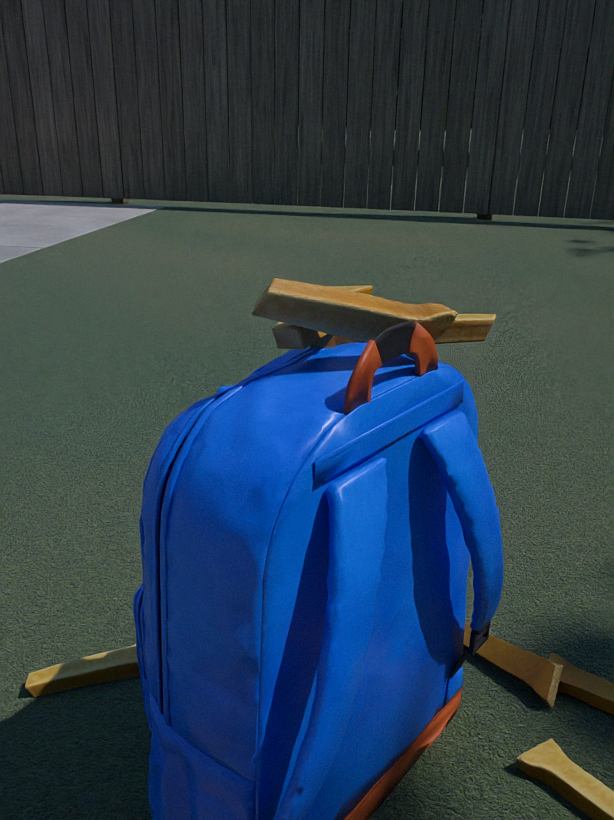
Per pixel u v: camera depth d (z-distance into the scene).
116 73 4.315
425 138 4.104
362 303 0.495
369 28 3.941
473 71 3.916
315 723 0.457
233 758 0.492
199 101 4.280
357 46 3.989
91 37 4.258
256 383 0.497
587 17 3.709
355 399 0.460
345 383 0.497
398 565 0.568
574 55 3.789
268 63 4.117
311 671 0.505
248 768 0.487
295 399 0.476
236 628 0.452
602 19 3.696
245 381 0.506
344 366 0.527
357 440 0.468
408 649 0.628
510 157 4.046
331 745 0.472
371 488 0.473
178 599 0.485
